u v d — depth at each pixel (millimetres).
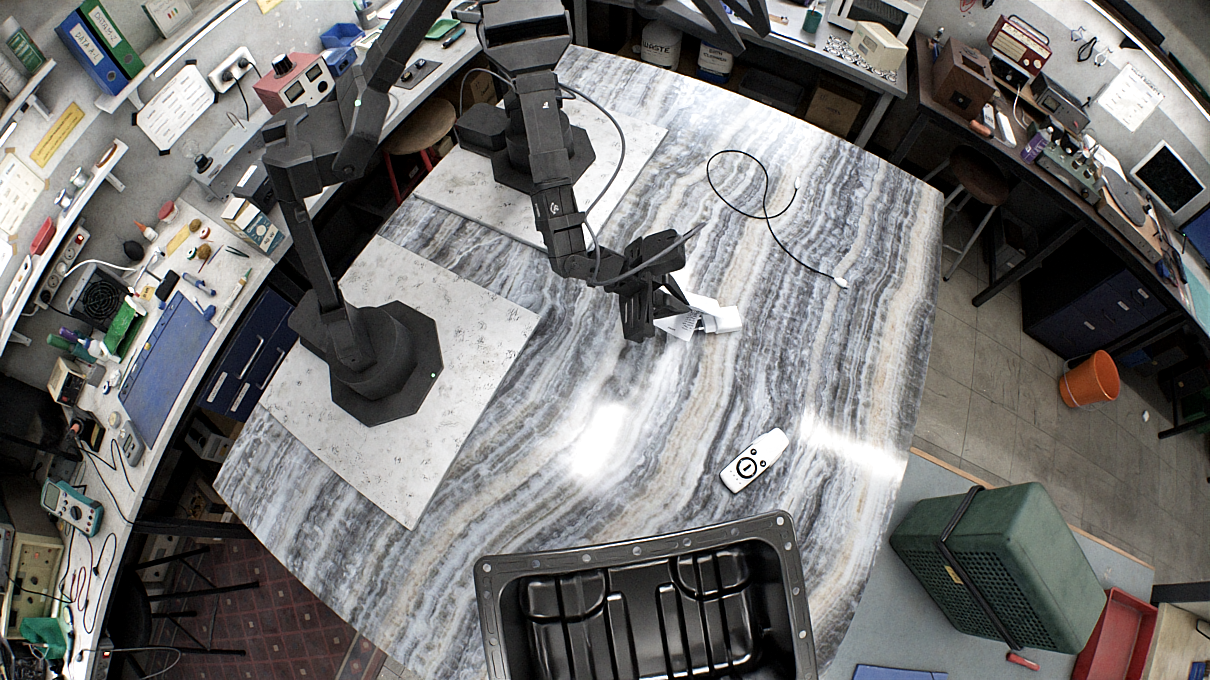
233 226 839
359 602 526
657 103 919
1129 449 1378
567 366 676
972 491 535
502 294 725
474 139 821
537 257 753
